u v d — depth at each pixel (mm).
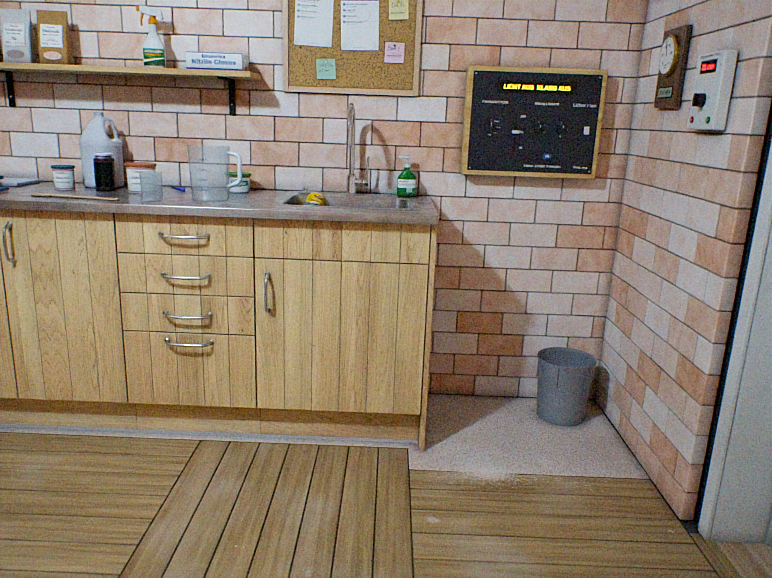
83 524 1900
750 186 1750
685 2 2129
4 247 2160
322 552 1815
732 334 1861
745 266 1807
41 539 1828
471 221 2686
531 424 2632
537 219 2677
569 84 2458
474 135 2515
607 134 2583
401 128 2590
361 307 2243
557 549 1865
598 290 2750
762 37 1673
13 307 2264
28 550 1780
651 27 2396
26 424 2456
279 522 1941
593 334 2804
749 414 1817
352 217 2120
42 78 2559
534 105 2482
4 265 2224
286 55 2506
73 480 2120
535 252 2714
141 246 2199
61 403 2430
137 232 2186
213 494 2072
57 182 2401
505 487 2172
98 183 2411
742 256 1824
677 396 2069
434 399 2833
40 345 2300
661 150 2273
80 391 2345
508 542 1889
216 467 2231
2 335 2293
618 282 2642
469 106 2488
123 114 2592
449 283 2755
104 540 1833
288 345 2285
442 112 2567
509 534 1924
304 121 2588
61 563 1734
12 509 1958
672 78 2149
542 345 2821
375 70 2522
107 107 2586
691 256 2015
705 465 1987
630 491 2175
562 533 1938
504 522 1981
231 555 1790
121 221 2177
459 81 2536
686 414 2004
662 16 2306
